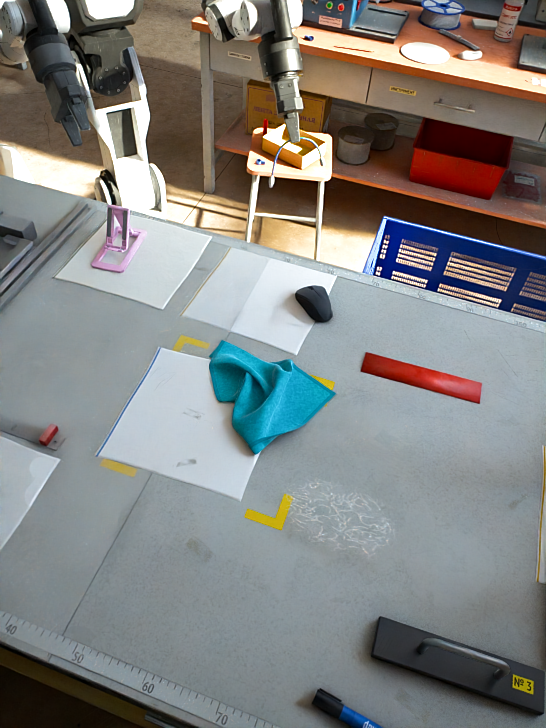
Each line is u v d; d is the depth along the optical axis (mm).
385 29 2308
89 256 1277
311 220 2562
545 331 1209
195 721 734
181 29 4153
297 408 1048
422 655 783
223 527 899
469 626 826
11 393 1037
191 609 820
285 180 3019
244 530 898
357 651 797
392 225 1689
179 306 1198
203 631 802
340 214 2859
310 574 861
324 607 832
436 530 916
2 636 784
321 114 2644
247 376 1051
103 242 1309
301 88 2379
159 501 921
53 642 782
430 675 772
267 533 897
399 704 759
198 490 937
